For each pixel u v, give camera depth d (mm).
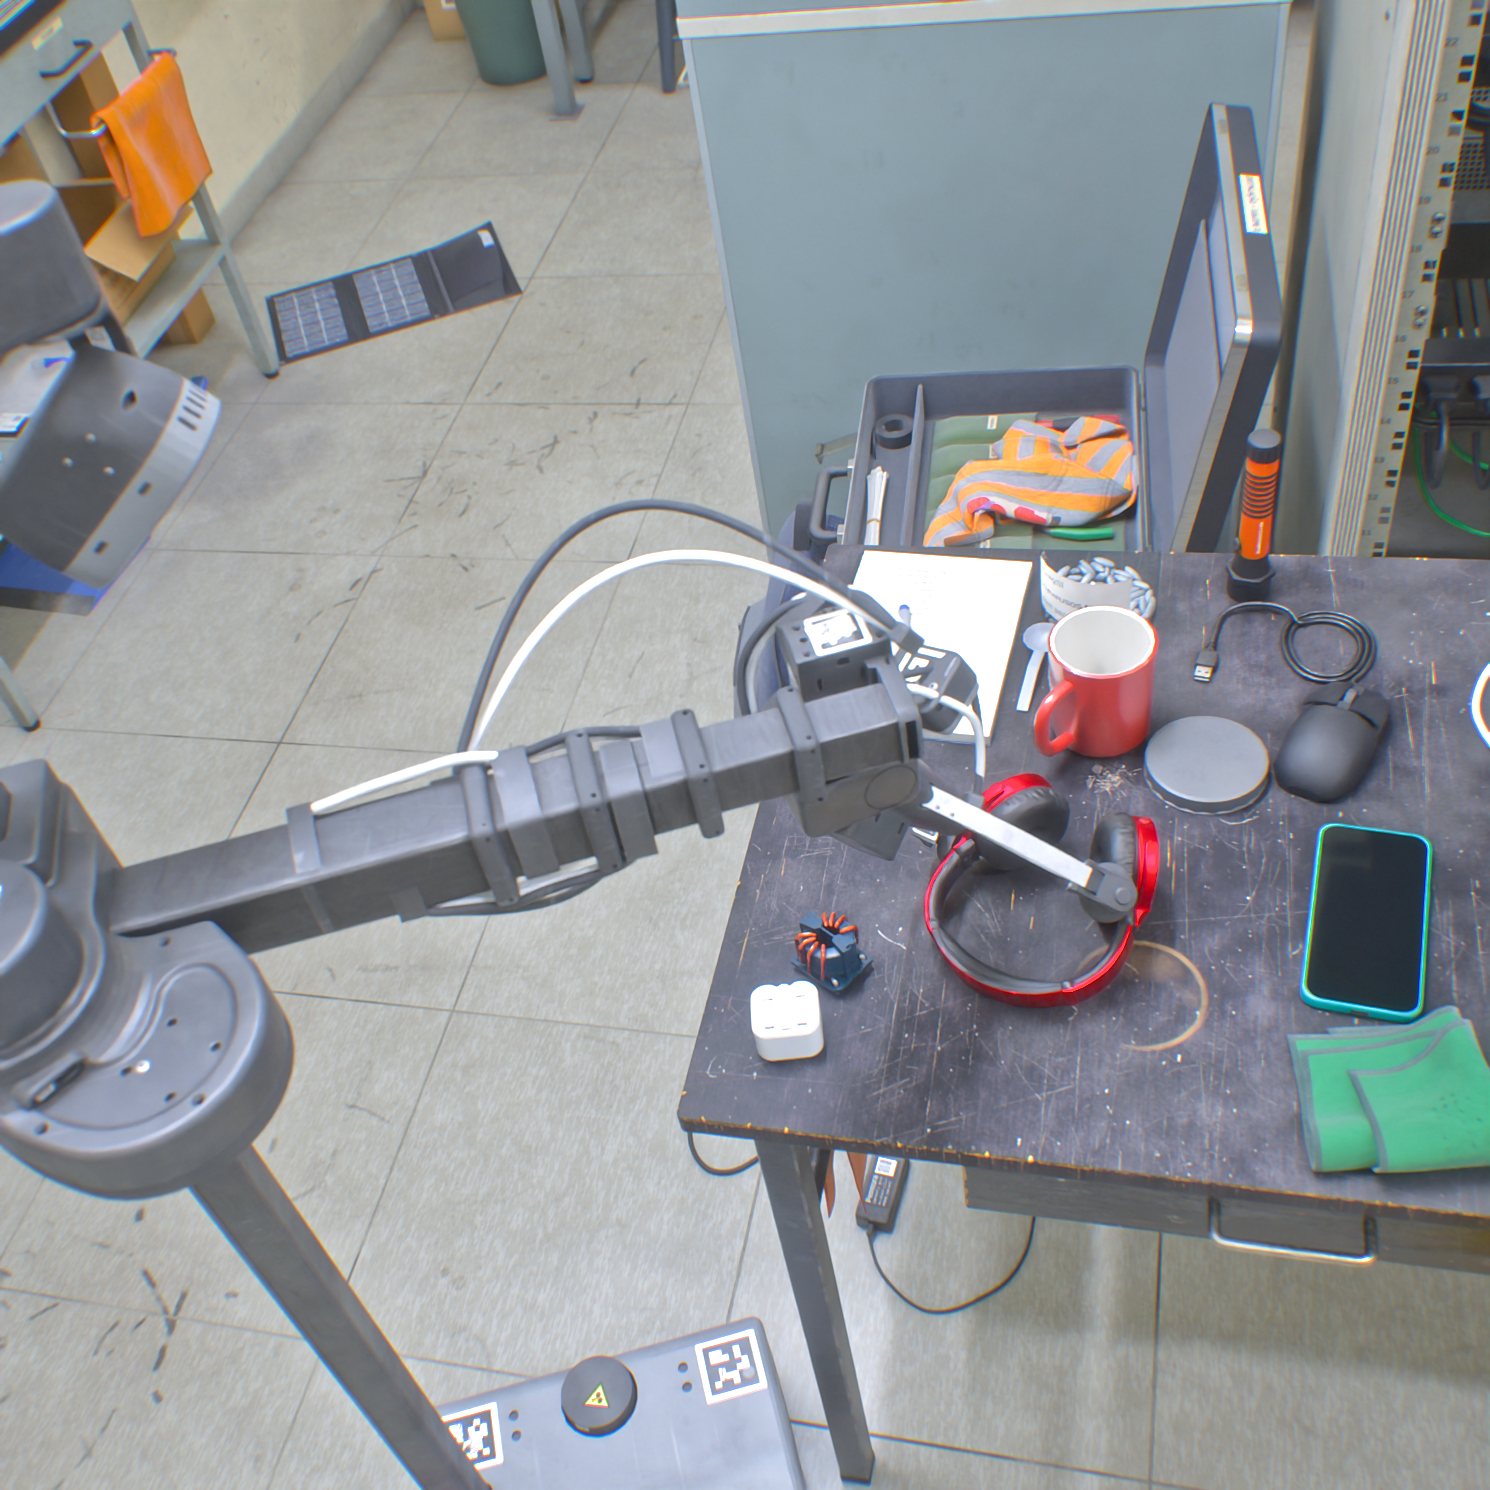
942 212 2030
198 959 787
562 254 3458
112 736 2604
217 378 3325
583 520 864
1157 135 1899
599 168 3706
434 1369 1787
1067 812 1159
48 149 3123
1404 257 1367
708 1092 1101
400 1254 1890
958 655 1006
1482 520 2302
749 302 2187
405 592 2743
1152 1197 1083
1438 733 1218
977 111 1926
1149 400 1903
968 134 1949
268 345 3252
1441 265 1912
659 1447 1530
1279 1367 1650
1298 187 2281
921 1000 1125
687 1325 1777
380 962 2197
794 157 2020
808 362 2237
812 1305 1347
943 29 1864
